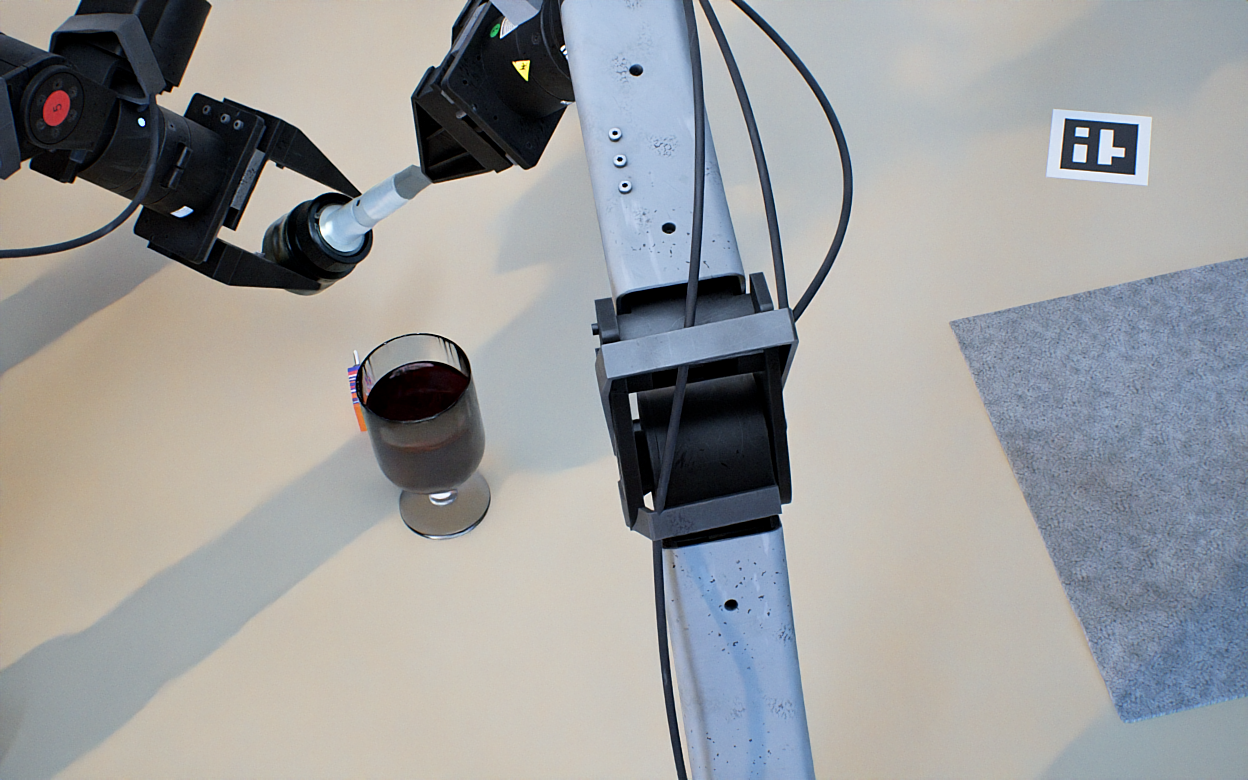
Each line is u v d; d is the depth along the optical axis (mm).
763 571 926
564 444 1378
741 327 853
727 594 929
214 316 1484
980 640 1250
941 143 1538
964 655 1244
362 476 1375
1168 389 1361
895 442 1356
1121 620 1243
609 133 919
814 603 1278
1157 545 1280
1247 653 1224
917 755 1202
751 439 900
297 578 1324
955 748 1203
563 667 1262
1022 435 1346
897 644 1253
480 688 1257
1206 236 1453
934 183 1511
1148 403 1355
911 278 1451
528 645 1275
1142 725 1202
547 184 1545
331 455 1389
